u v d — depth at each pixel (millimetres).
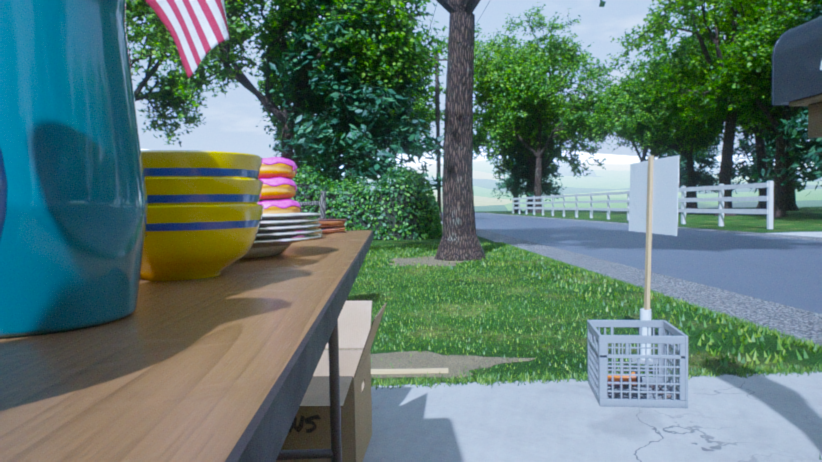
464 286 6056
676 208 2814
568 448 2030
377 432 2207
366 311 2238
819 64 1565
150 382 217
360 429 1917
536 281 6344
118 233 327
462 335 3812
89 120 313
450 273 7256
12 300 294
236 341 282
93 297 319
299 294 430
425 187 14564
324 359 2185
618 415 2334
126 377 225
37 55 296
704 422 2243
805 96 1619
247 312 360
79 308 313
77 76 309
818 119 1627
